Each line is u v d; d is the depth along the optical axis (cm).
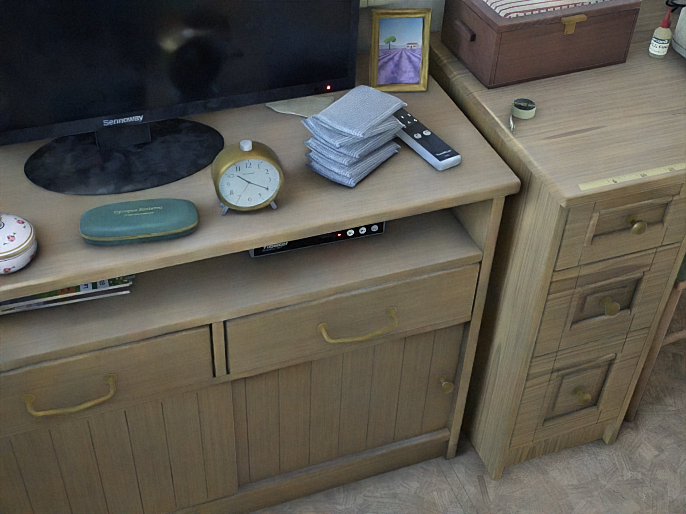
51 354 131.8
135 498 160.4
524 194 148.4
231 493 169.5
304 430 167.0
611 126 148.3
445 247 151.7
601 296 157.4
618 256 152.2
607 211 142.9
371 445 177.6
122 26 125.7
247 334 142.9
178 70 132.9
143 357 138.1
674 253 156.6
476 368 181.2
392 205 134.1
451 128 150.0
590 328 162.2
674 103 154.3
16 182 135.2
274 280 144.2
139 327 135.6
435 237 153.5
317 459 174.3
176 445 155.1
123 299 139.9
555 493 183.0
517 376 164.6
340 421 169.1
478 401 183.6
